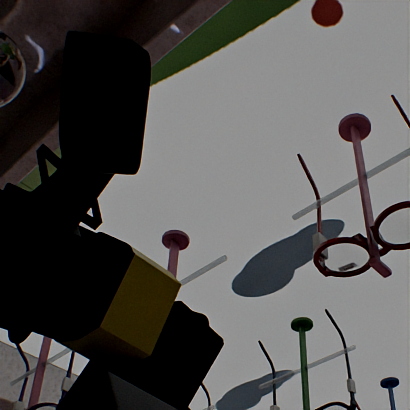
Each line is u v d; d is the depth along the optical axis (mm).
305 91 510
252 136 545
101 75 200
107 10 440
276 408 761
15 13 434
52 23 444
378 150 567
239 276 705
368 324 803
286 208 621
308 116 531
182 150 552
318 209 530
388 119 538
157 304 263
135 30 411
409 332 825
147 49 383
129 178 575
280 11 450
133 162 221
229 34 463
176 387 271
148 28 393
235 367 874
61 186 229
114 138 215
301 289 733
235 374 890
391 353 867
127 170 223
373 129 547
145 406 58
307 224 642
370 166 582
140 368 260
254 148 556
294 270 702
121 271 254
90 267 244
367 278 723
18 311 237
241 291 728
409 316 794
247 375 894
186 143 546
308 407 717
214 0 360
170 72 486
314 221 639
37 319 236
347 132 541
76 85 201
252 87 504
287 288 730
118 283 252
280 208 621
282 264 692
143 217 619
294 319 780
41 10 435
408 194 615
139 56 207
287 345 833
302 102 519
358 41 475
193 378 278
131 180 577
